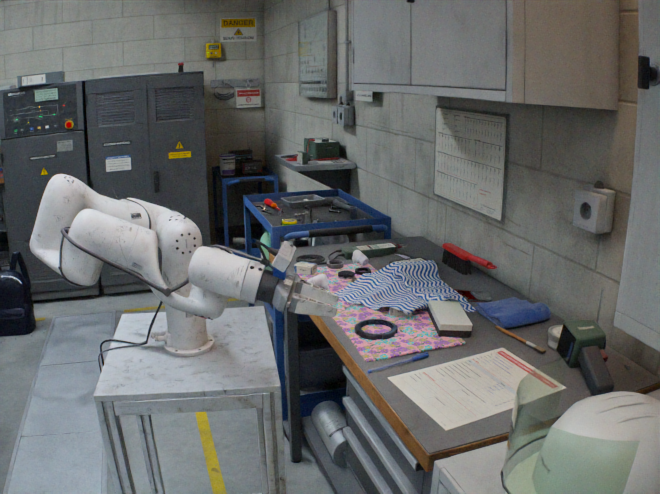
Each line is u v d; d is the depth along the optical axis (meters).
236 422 2.456
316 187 3.431
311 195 2.573
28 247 3.593
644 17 0.696
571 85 1.067
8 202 3.464
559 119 1.327
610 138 1.163
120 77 3.484
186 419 2.466
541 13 1.002
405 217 2.278
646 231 0.763
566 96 1.070
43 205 1.048
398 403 1.038
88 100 3.458
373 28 1.623
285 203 2.476
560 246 1.383
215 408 1.187
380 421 1.168
